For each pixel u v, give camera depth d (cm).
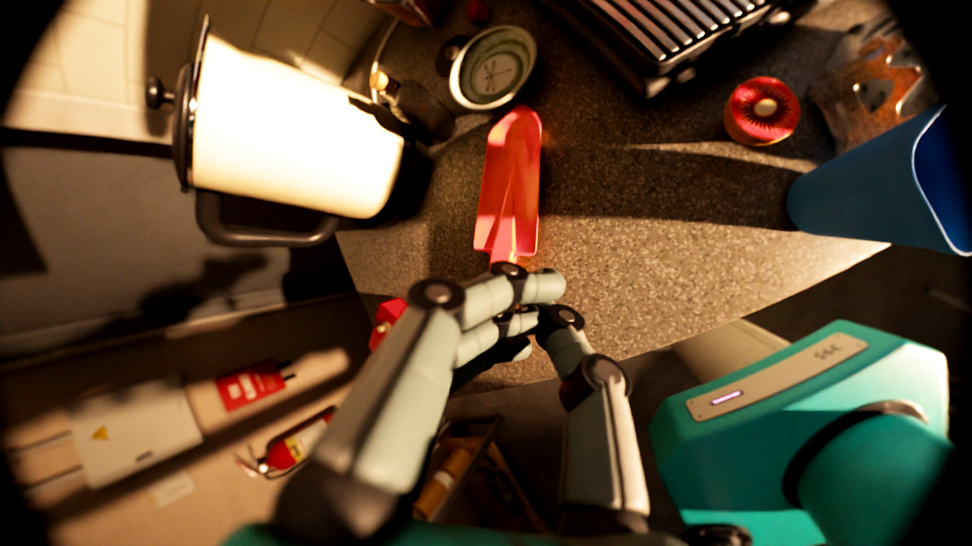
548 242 19.6
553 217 19.0
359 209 23.4
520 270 7.0
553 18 13.5
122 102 11.9
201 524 42.4
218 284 71.8
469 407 151.2
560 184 18.1
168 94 7.7
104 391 36.4
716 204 12.6
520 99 18.1
